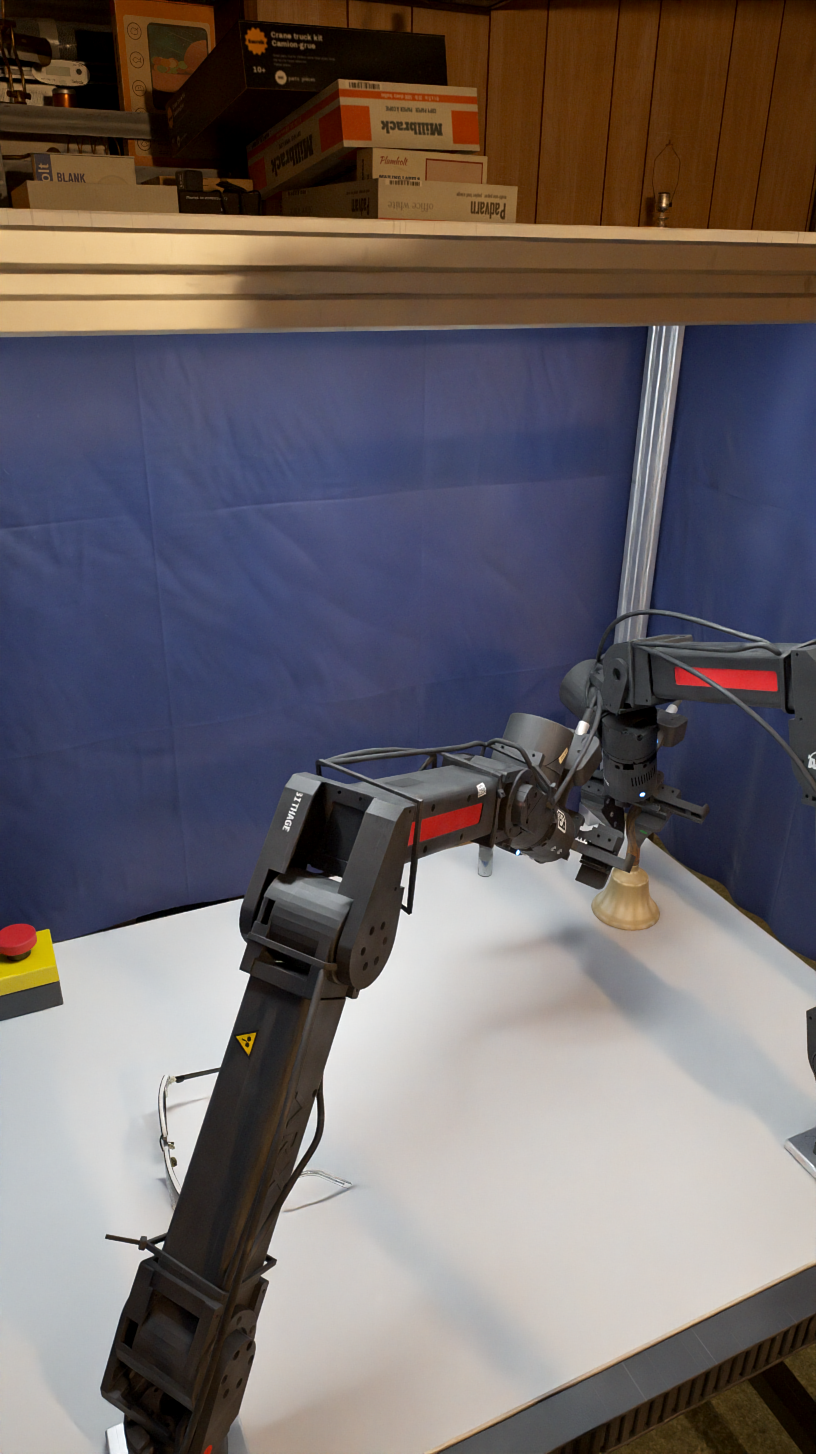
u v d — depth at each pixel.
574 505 1.193
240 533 1.039
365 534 1.096
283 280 0.324
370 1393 0.686
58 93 2.493
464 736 1.280
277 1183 0.604
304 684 1.148
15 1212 0.813
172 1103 0.920
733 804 1.207
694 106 2.936
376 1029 1.011
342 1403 0.680
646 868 1.286
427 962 1.109
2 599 0.960
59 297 0.294
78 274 0.299
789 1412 1.206
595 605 1.274
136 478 0.973
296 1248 0.786
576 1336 0.724
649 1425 0.707
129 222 0.566
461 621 1.206
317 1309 0.741
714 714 1.191
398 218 1.863
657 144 2.938
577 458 1.169
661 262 0.371
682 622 1.236
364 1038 0.999
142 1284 0.593
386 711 1.208
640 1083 0.948
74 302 0.296
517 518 1.170
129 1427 0.600
